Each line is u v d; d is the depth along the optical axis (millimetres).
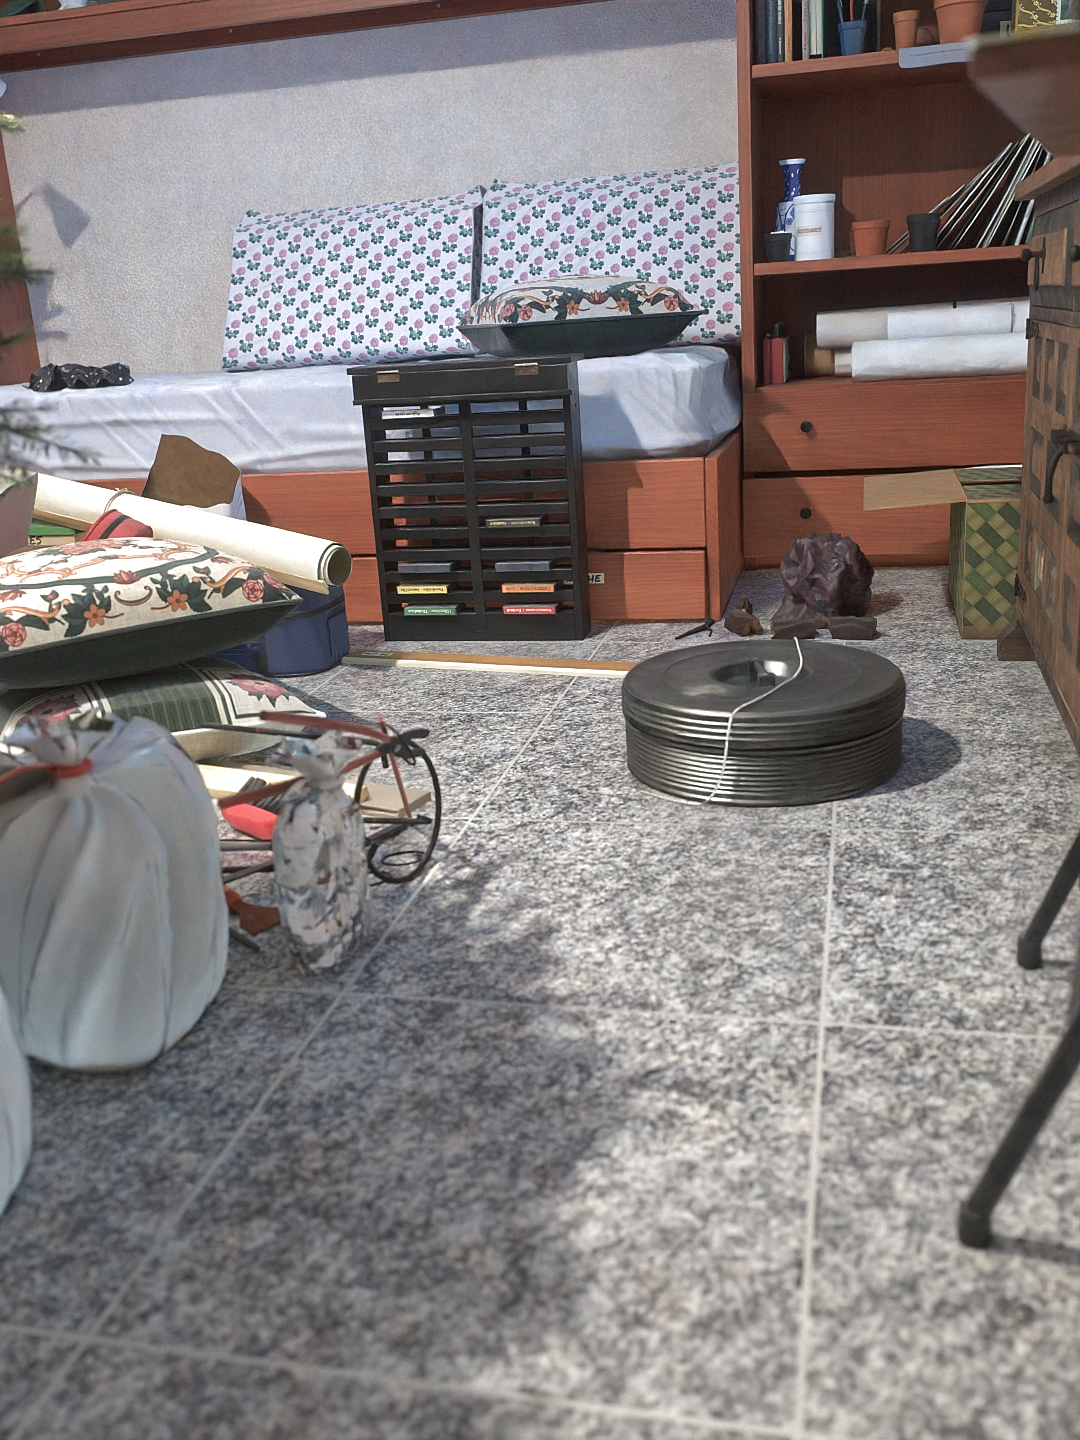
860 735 1700
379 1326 872
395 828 1694
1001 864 1498
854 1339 836
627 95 3297
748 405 3038
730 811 1702
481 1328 865
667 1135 1052
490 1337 857
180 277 3701
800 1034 1182
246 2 3158
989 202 3173
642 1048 1176
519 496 2709
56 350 3853
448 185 3461
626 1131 1060
